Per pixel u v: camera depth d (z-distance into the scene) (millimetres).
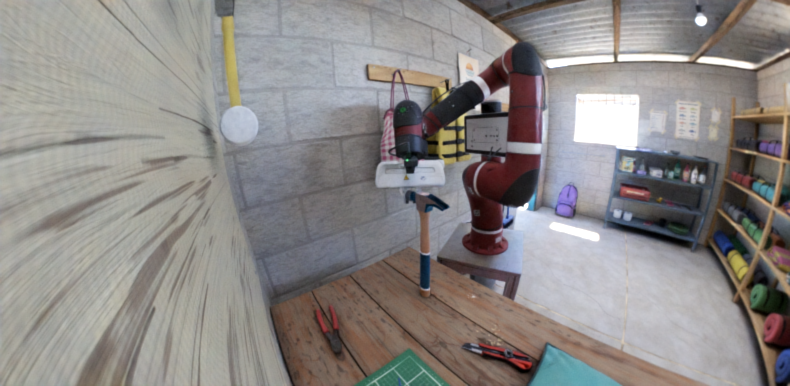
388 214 1185
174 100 124
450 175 1457
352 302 623
